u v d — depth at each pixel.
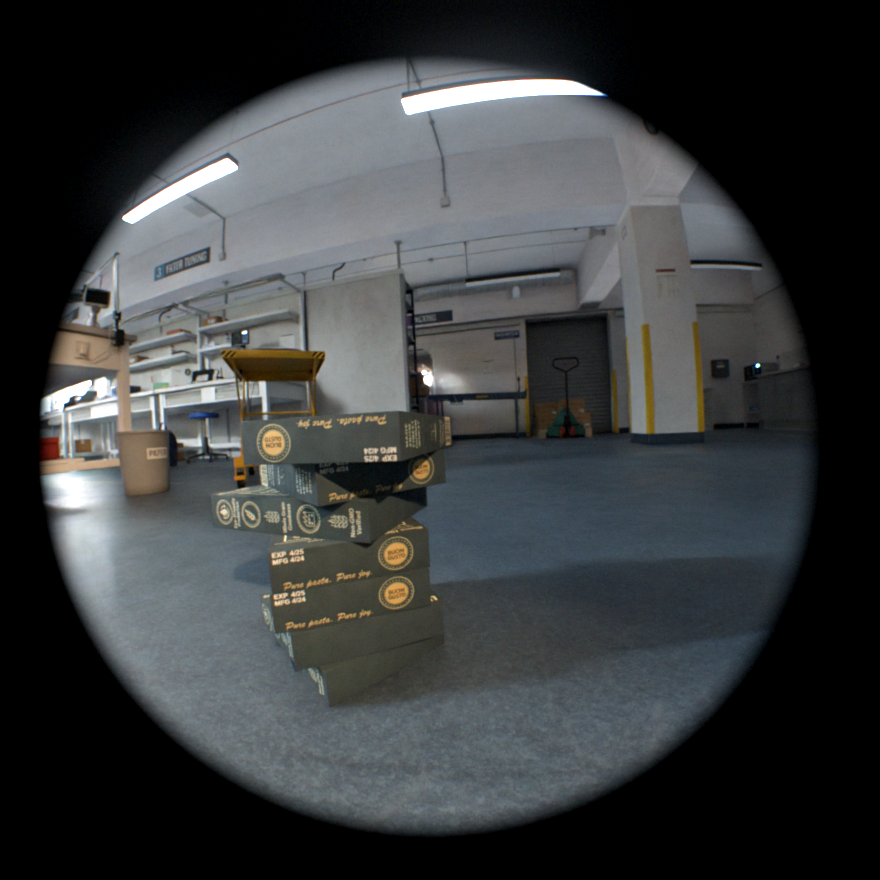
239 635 0.369
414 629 0.301
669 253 2.805
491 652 0.331
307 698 0.273
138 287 4.316
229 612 0.422
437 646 0.345
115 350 1.572
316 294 3.822
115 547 0.678
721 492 0.930
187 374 4.207
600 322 6.575
